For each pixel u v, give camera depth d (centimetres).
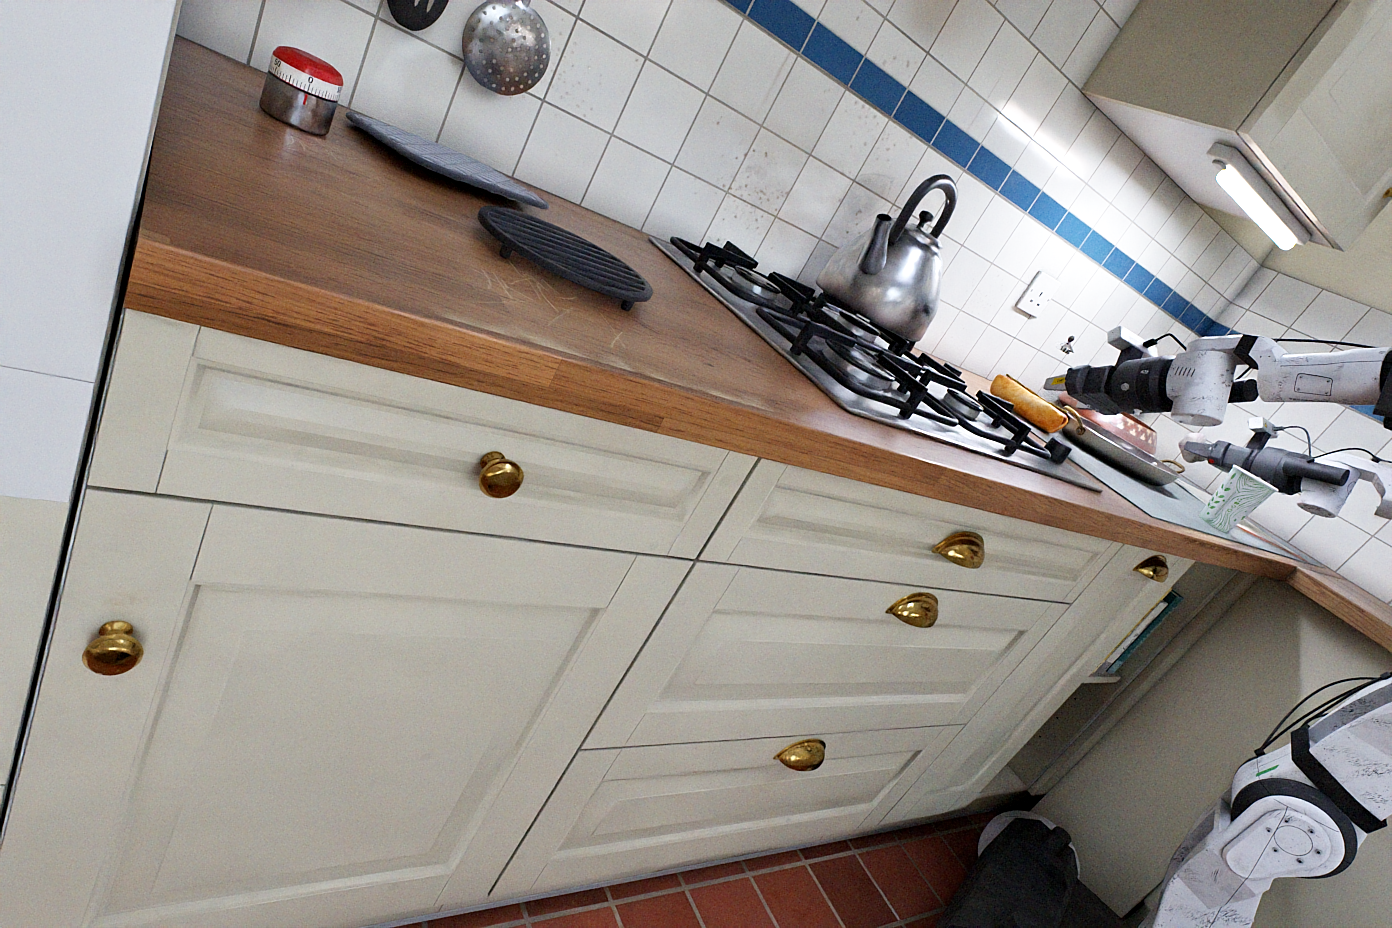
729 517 76.9
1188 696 167.7
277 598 60.4
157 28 35.8
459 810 86.7
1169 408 118.4
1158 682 172.6
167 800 67.2
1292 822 113.5
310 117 72.8
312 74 70.9
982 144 137.7
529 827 95.0
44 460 44.4
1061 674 144.9
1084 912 151.9
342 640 64.9
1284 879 150.8
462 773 82.5
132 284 39.8
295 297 43.6
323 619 63.1
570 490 67.0
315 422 52.8
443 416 57.2
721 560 80.3
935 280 119.0
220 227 44.8
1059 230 159.3
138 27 35.5
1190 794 164.5
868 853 163.1
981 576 107.2
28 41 34.3
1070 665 144.6
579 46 100.2
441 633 69.5
